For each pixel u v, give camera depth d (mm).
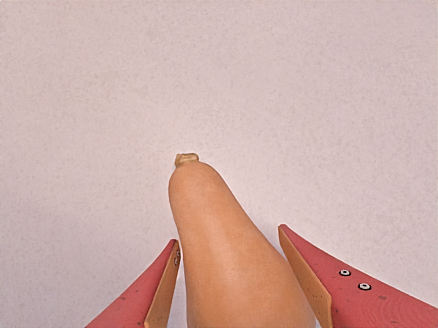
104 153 235
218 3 251
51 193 232
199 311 136
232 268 135
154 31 250
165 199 226
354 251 211
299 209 218
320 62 236
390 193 216
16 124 244
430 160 218
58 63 251
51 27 257
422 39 234
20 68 252
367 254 210
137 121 238
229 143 230
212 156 229
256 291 130
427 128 222
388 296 82
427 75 229
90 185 231
